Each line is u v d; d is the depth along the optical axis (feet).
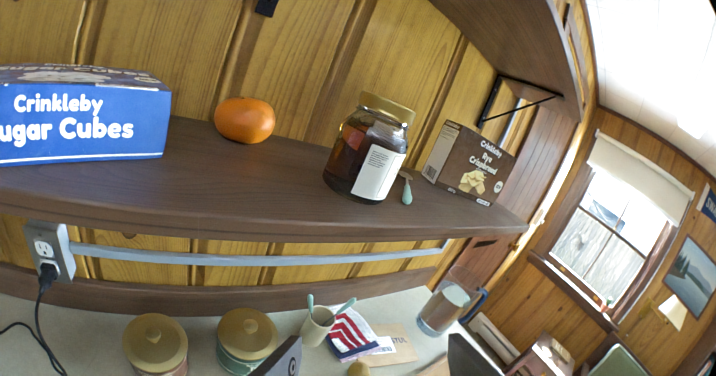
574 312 3.977
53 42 0.509
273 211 0.559
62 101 0.313
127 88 0.417
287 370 0.240
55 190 0.299
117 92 0.403
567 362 3.153
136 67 0.755
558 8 1.614
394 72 1.268
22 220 0.697
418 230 0.800
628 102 2.733
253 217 0.509
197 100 0.939
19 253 0.728
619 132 3.448
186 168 0.576
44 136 0.306
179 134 0.750
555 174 3.772
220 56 0.892
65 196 0.304
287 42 0.976
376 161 0.714
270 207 0.569
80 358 0.778
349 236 0.658
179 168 0.562
